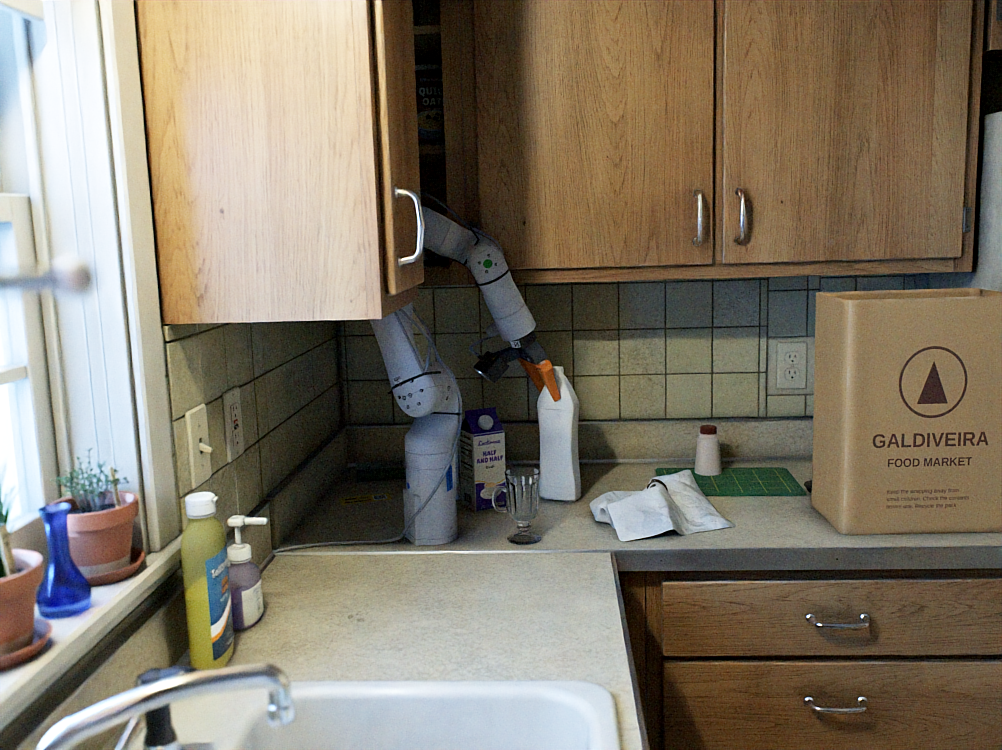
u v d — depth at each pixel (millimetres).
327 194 1247
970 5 1787
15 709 905
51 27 1124
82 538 1107
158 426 1236
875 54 1810
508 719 1157
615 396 2260
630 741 1056
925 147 1832
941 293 1822
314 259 1262
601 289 2221
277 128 1238
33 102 1135
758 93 1833
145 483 1215
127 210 1163
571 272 1923
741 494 1969
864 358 1657
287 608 1455
